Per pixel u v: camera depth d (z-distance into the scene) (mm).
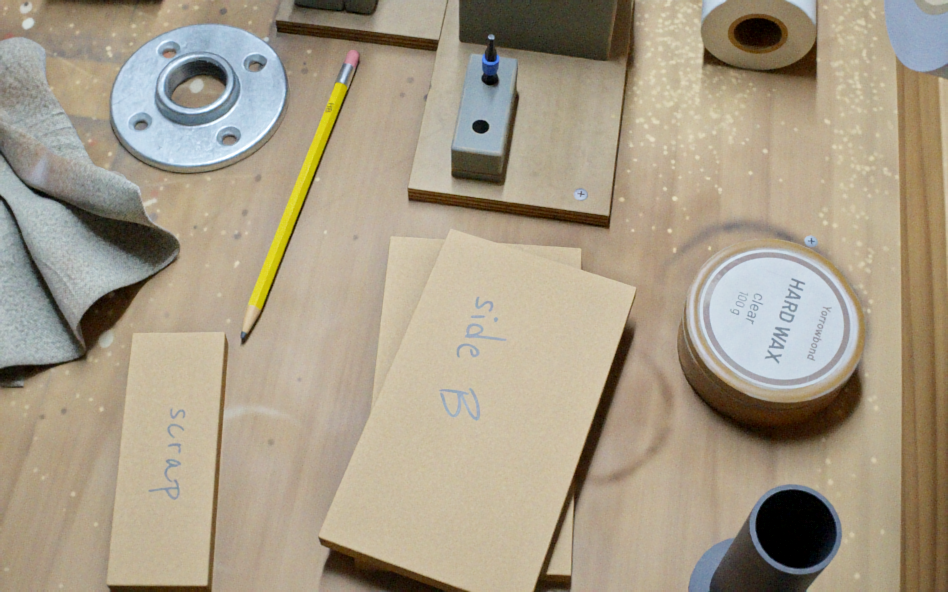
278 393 595
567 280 598
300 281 624
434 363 577
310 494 572
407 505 545
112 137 664
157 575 540
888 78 689
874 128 673
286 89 673
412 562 533
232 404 592
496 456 556
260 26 701
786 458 582
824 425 590
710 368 569
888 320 617
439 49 681
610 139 654
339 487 548
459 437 560
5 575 551
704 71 689
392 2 697
